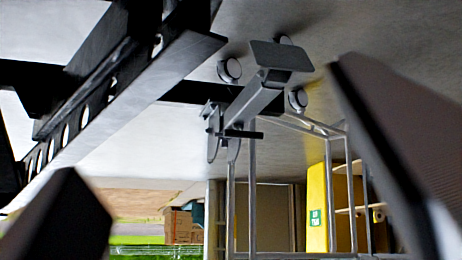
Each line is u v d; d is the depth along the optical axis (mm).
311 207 4161
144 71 502
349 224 3903
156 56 473
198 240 8442
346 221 3903
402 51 1850
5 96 2414
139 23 686
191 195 6788
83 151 813
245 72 2069
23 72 1120
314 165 4271
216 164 4316
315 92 2329
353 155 3866
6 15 1572
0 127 1173
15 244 54
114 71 677
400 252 3674
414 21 1607
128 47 609
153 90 554
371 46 1806
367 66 55
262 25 1639
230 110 1096
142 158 4039
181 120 2845
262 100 932
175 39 437
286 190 5581
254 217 1538
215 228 5088
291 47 872
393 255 2838
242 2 1489
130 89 550
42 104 1087
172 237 8292
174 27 500
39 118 1093
